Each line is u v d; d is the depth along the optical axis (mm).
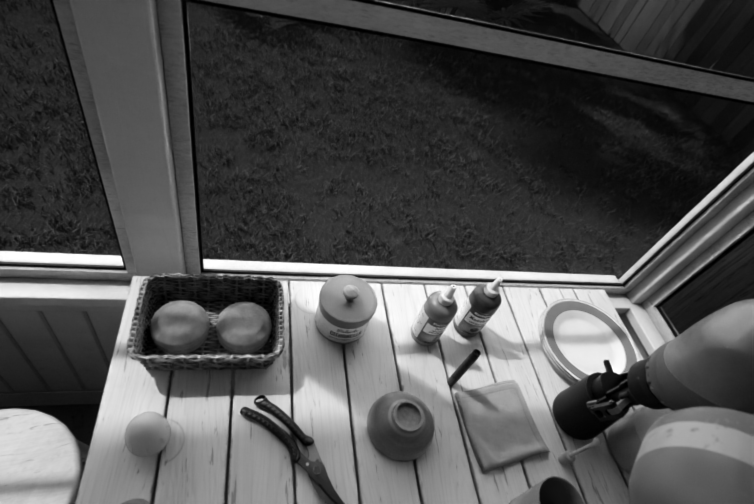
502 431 816
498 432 813
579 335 993
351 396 800
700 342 511
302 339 852
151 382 736
